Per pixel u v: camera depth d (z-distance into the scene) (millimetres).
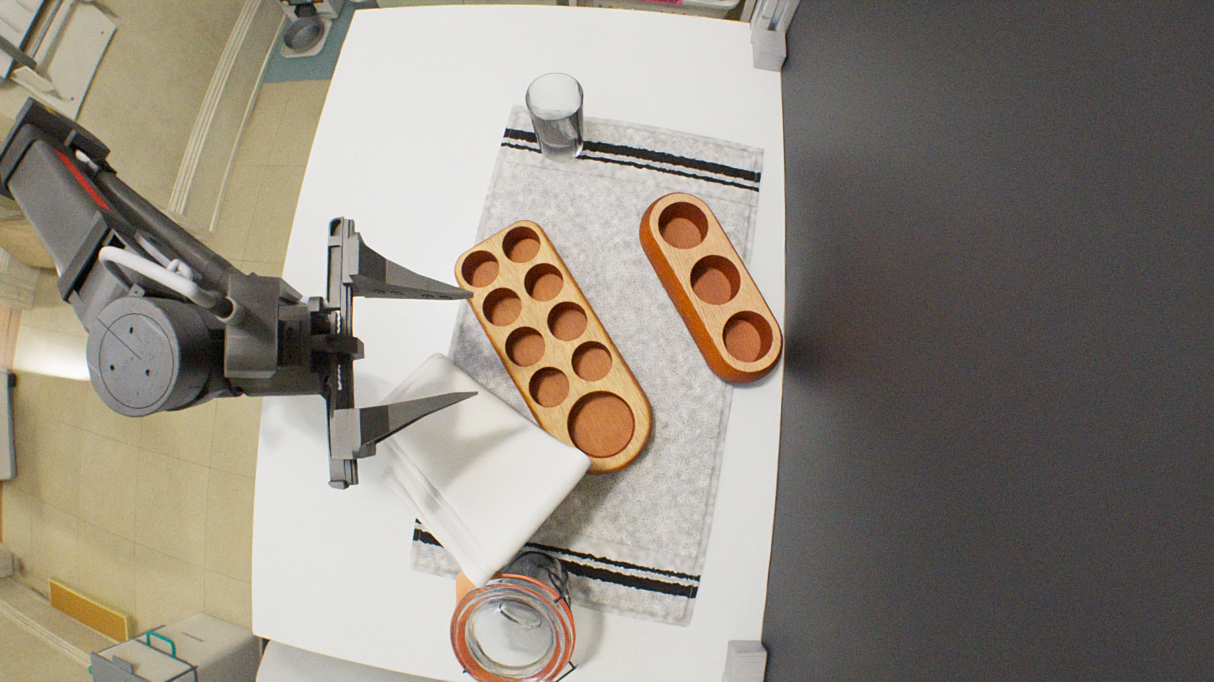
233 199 1469
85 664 1019
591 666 546
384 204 632
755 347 590
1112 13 148
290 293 497
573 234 623
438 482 450
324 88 1535
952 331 284
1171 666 104
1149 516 133
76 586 1240
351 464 316
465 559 402
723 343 545
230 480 1329
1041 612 177
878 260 387
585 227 625
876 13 381
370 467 580
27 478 1294
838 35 467
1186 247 127
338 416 300
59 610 1190
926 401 306
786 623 487
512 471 442
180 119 1227
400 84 661
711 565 568
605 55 670
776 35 641
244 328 226
